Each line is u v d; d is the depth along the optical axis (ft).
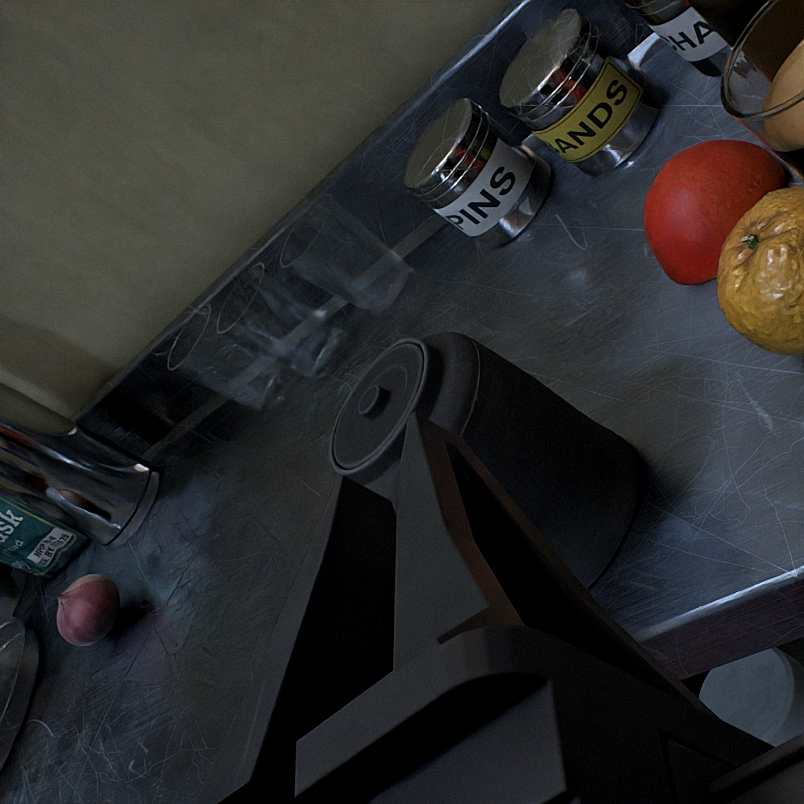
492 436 1.661
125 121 2.946
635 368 1.976
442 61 2.696
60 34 2.769
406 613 0.477
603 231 2.284
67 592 3.326
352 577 0.596
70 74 2.855
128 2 2.679
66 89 2.891
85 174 3.099
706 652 1.654
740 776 0.357
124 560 3.595
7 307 3.553
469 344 1.721
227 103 2.863
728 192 1.856
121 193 3.136
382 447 1.659
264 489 2.995
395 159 2.812
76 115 2.950
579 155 2.358
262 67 2.770
